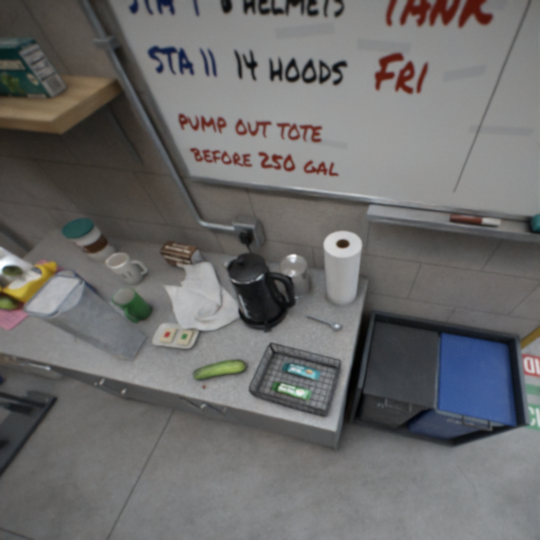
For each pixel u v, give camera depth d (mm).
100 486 1507
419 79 510
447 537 1359
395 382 1071
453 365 1101
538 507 1413
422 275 958
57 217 1145
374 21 460
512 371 1090
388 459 1543
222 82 585
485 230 671
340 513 1420
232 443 1604
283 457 1560
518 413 998
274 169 729
